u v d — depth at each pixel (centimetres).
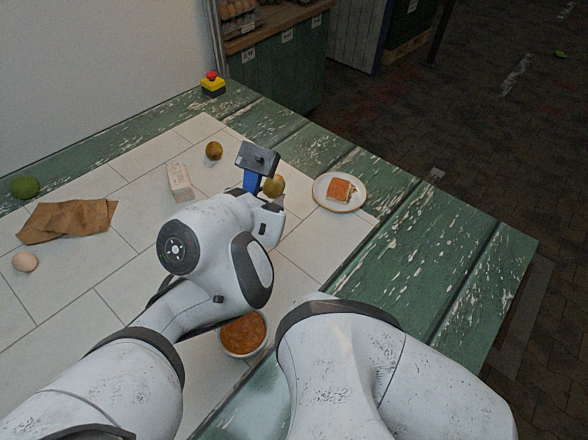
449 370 32.1
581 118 282.1
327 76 315.0
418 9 315.9
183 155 106.9
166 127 116.0
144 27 106.7
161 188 97.3
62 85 97.6
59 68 94.9
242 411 62.0
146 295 75.9
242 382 65.1
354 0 283.9
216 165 104.4
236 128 117.1
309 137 115.2
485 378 148.6
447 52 354.9
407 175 104.4
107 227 86.3
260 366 67.0
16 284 76.7
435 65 333.2
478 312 76.0
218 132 115.1
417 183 102.3
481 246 87.8
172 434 26.5
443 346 70.8
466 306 76.8
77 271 79.3
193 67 128.3
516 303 171.9
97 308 73.6
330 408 25.7
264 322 67.5
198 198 95.3
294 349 33.4
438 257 85.2
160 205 93.1
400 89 304.1
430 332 72.6
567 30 399.7
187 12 115.0
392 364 31.6
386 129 264.4
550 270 185.3
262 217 52.3
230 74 175.8
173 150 108.3
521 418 139.2
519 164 242.2
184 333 47.4
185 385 64.4
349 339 31.7
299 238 87.4
